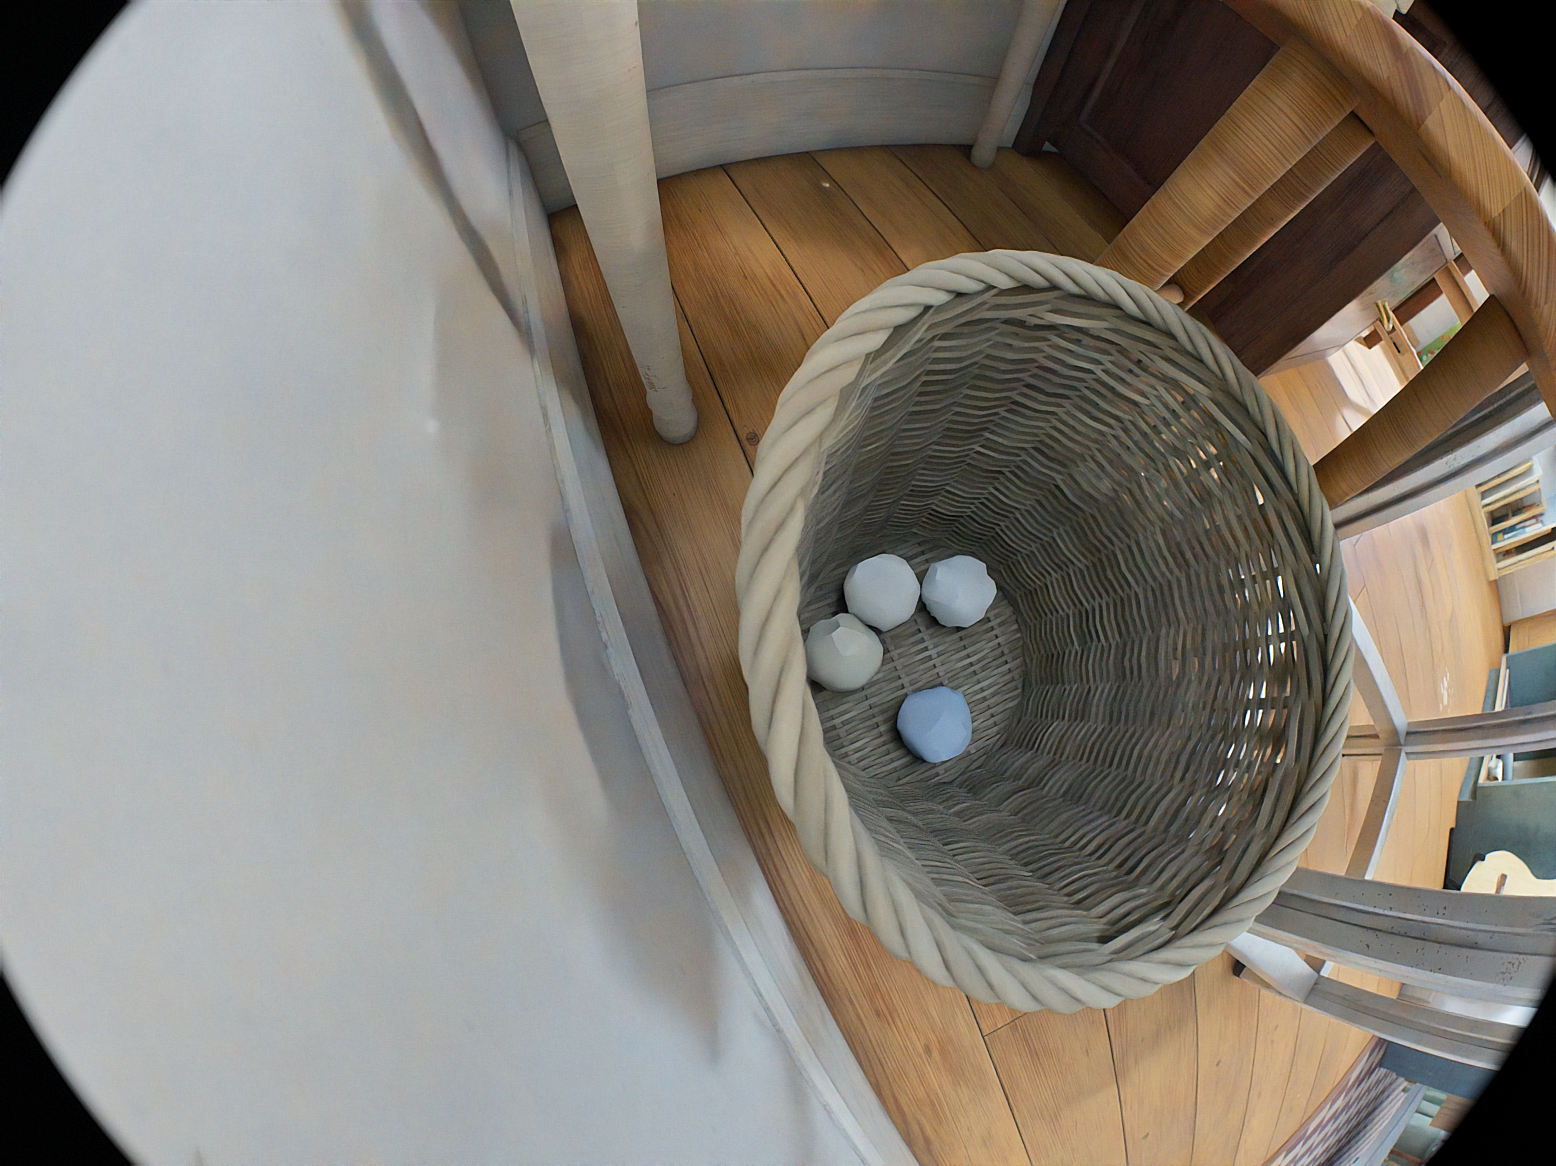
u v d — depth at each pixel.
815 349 0.133
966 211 0.551
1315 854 0.363
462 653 0.114
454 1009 0.051
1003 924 0.135
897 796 0.339
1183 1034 0.310
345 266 0.085
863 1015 0.335
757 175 0.548
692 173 0.546
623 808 0.186
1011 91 0.432
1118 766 0.241
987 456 0.288
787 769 0.106
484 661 0.125
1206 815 0.154
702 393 0.459
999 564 0.400
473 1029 0.052
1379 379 0.628
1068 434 0.246
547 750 0.142
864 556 0.420
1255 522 0.253
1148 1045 0.311
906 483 0.316
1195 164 0.112
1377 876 0.341
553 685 0.170
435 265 0.153
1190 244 0.143
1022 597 0.396
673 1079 0.097
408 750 0.077
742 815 0.377
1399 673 0.431
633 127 0.151
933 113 0.532
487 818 0.094
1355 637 0.289
